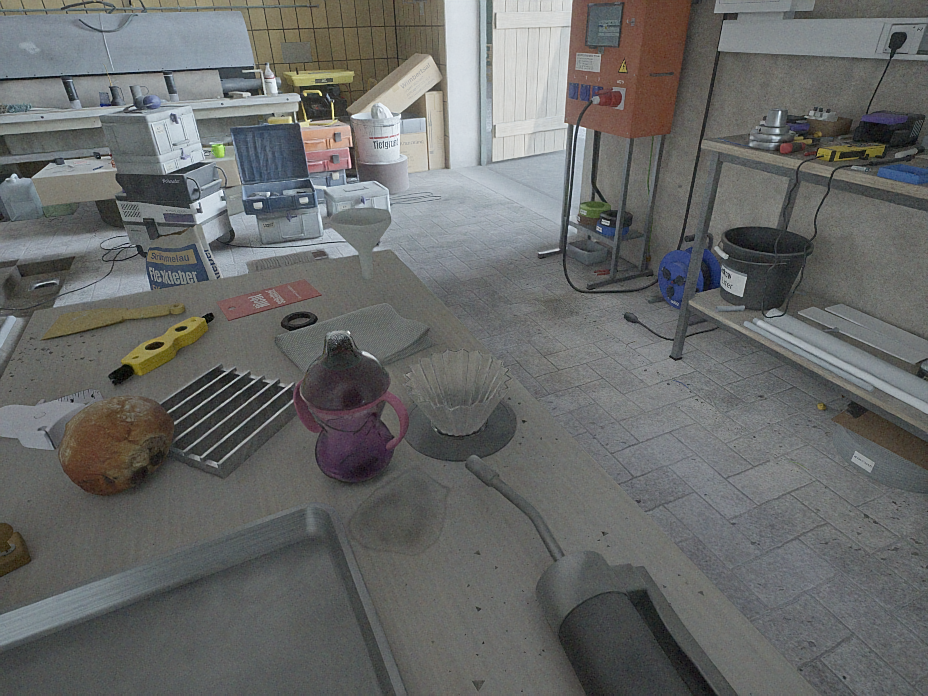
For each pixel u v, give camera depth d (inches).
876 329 73.59
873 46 68.71
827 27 73.06
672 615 15.15
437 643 15.56
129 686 14.58
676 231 109.39
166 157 118.49
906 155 59.54
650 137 109.95
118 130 114.80
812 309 78.92
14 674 14.92
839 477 65.83
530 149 217.08
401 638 15.71
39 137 162.15
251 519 19.61
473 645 15.48
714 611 16.20
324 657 15.13
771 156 64.47
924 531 58.77
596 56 101.62
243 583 17.19
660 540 18.43
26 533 19.29
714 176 73.78
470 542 18.53
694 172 99.94
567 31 203.31
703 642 15.41
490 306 107.02
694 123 99.36
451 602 16.64
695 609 16.27
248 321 32.71
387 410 24.92
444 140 203.87
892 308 76.04
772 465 67.82
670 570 17.43
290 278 38.10
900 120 64.32
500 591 16.92
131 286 119.18
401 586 17.15
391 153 172.05
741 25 84.11
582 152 226.90
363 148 170.69
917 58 64.95
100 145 169.10
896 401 60.54
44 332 32.10
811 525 59.79
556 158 218.36
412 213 159.78
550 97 211.69
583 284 114.83
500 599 16.69
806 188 83.23
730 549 57.35
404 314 33.04
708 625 15.83
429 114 195.63
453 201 169.39
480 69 192.48
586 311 104.30
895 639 48.78
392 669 13.80
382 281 37.30
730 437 72.46
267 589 16.99
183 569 17.23
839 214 79.66
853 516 60.72
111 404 20.67
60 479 21.57
